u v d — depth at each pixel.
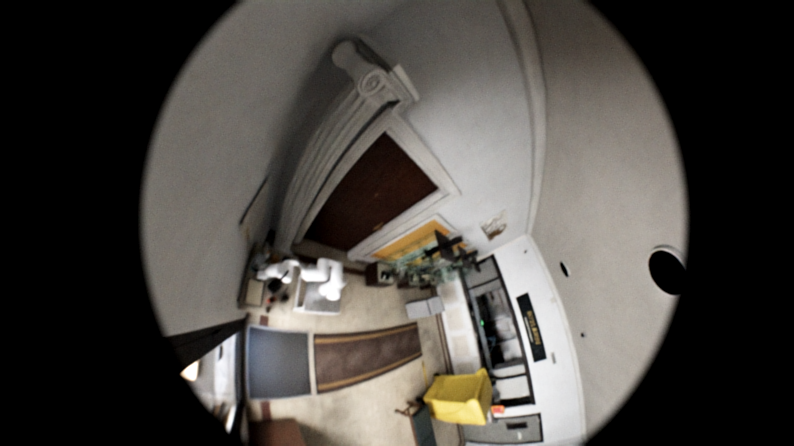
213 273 0.194
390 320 2.323
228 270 0.322
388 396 1.321
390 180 1.325
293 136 0.650
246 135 0.204
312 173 0.632
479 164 1.176
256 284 0.623
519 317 2.357
